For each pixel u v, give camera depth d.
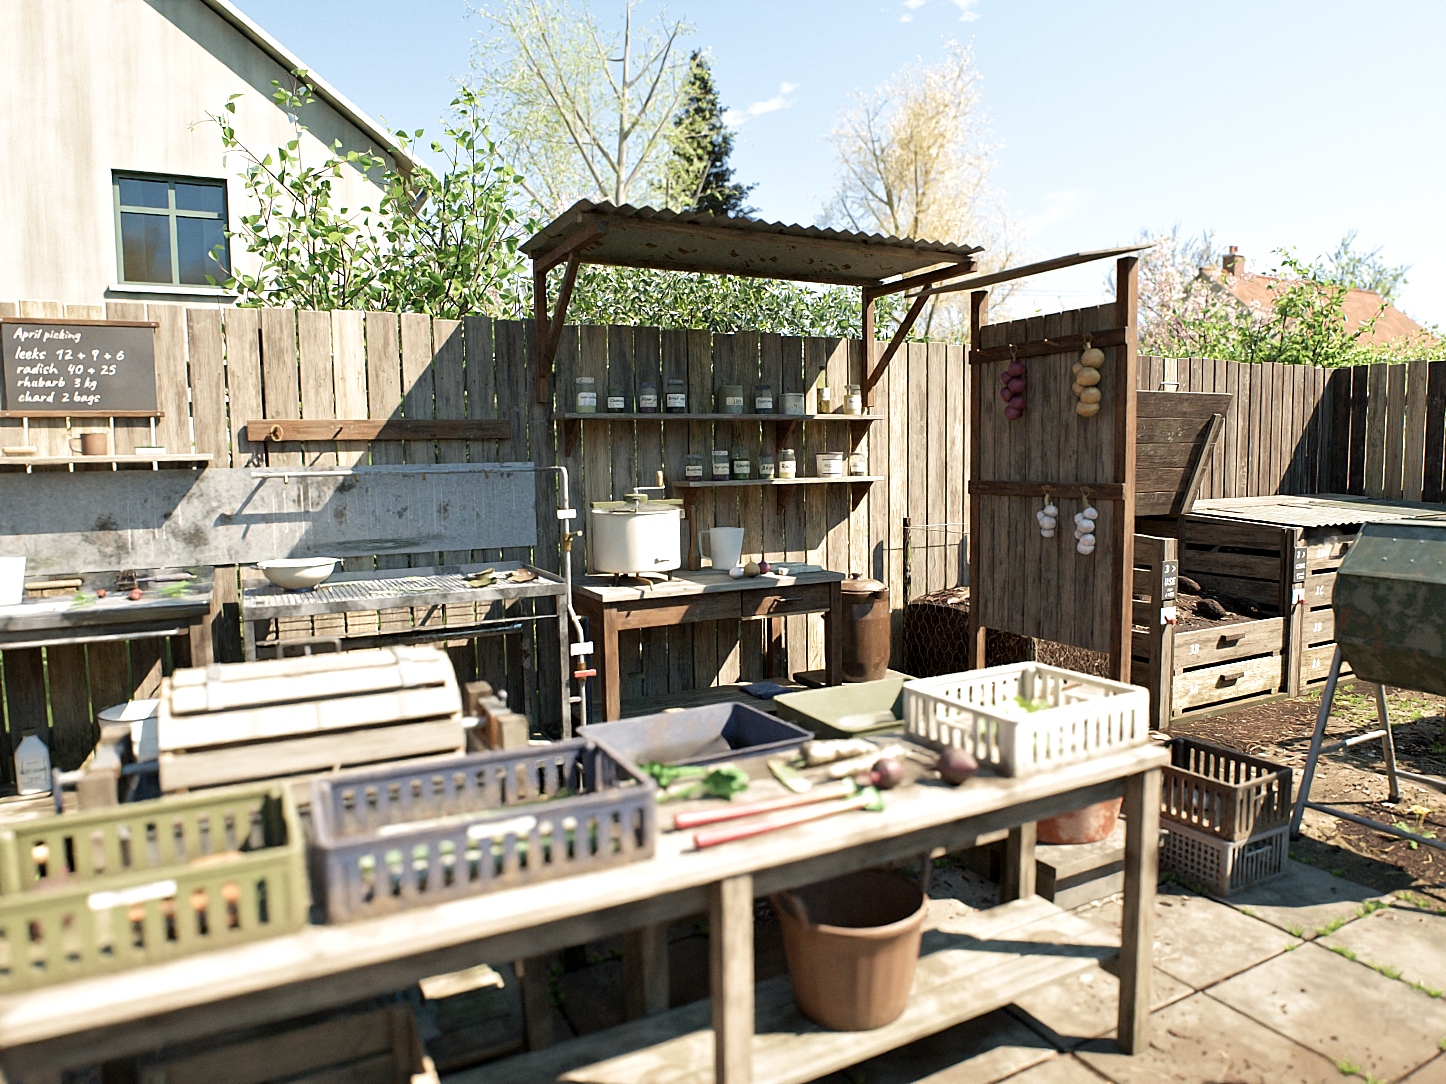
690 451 4.333
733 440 4.429
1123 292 3.305
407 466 3.743
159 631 2.867
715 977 1.511
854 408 4.557
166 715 1.632
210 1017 1.182
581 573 4.128
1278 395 6.373
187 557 3.402
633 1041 1.728
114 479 3.276
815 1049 1.696
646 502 3.816
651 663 4.317
